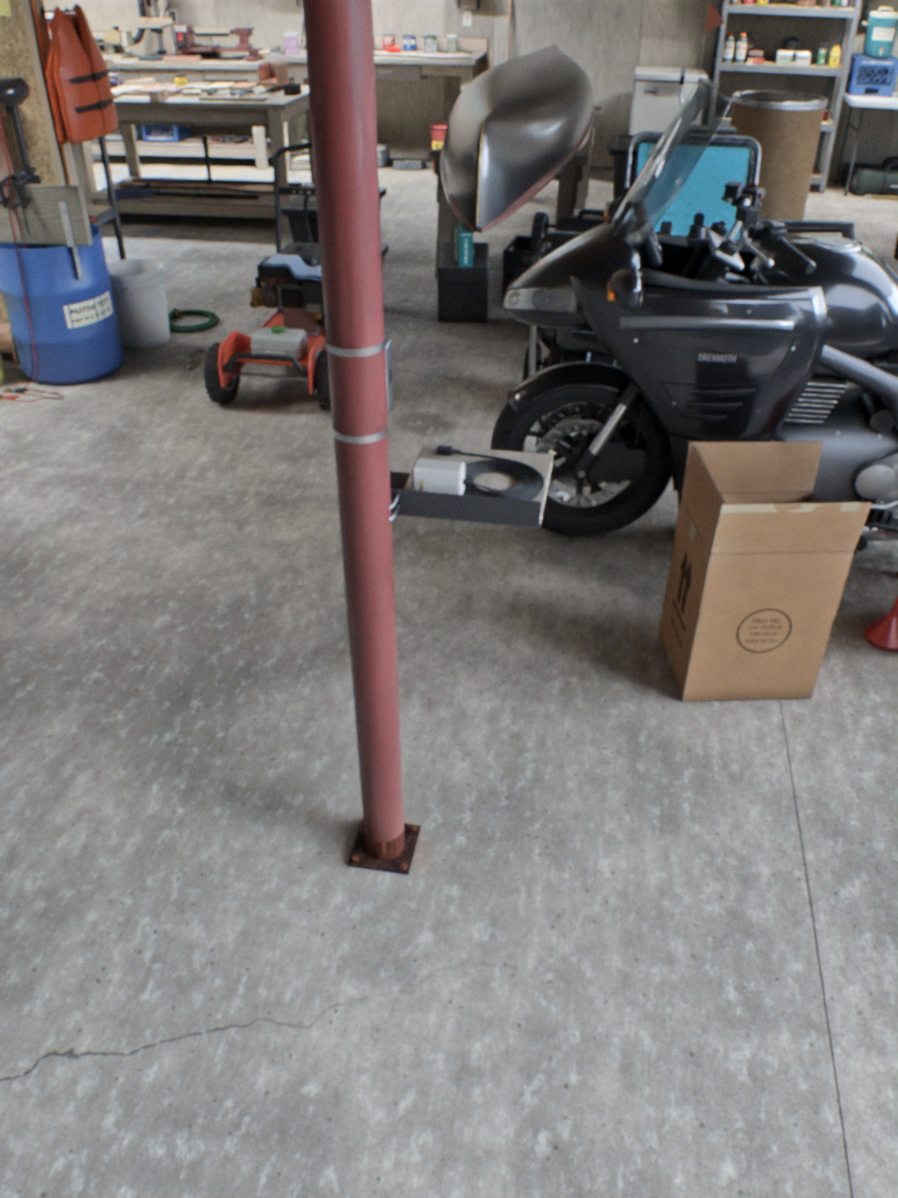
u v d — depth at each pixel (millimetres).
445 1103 1676
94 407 4102
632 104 7436
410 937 1958
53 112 4006
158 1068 1722
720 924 1985
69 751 2391
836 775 2337
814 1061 1738
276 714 2511
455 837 2176
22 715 2499
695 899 2037
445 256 4982
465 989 1861
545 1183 1565
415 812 2237
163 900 2026
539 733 2458
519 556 3144
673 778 2329
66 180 4287
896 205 7328
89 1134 1621
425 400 4168
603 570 3079
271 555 3141
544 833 2186
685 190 4743
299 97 6201
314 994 1850
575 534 3206
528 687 2606
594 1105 1673
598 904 2027
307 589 2982
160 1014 1810
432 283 5540
